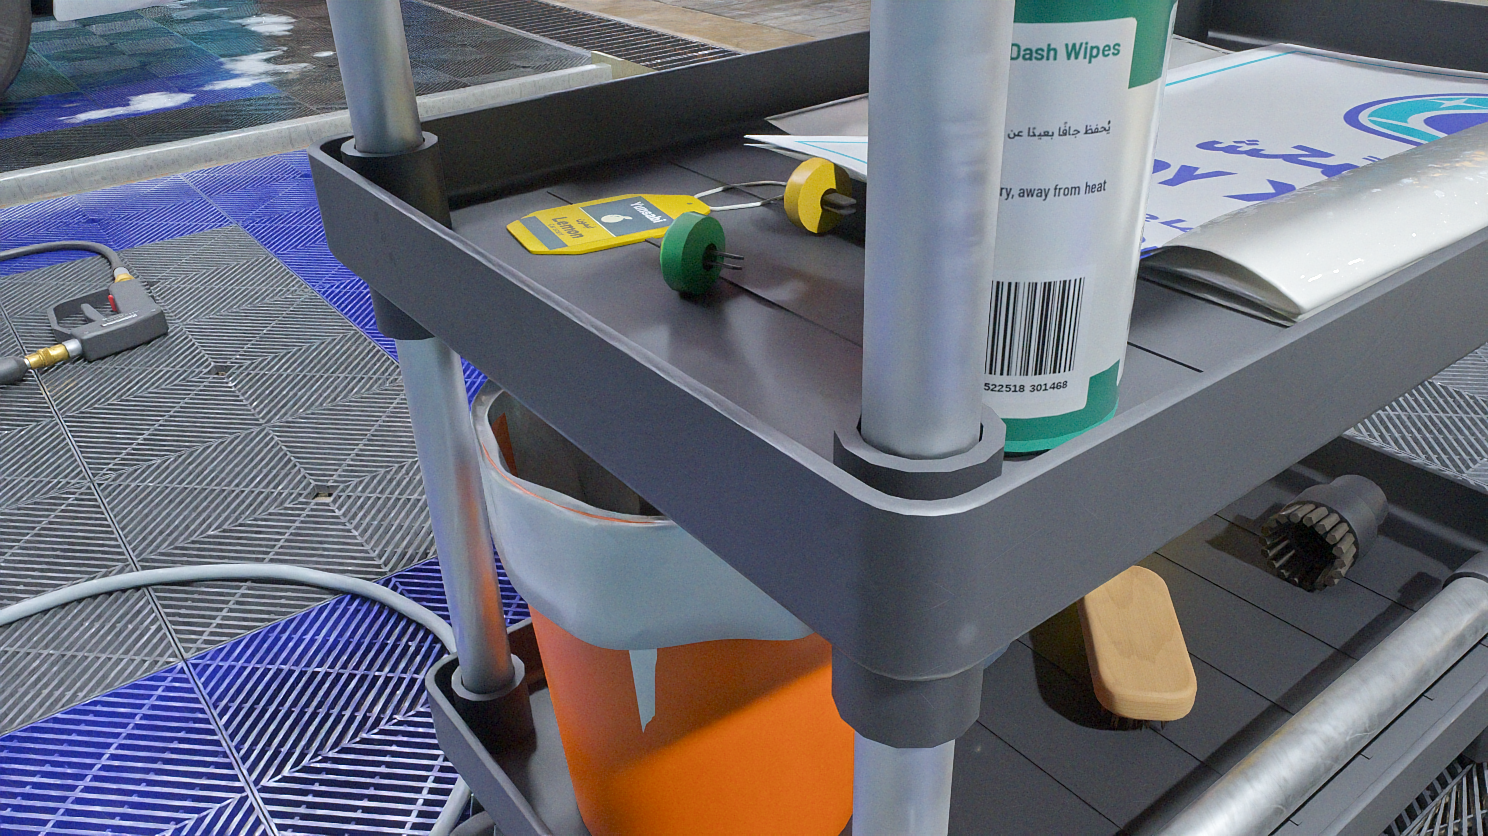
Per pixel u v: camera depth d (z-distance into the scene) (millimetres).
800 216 546
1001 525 285
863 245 546
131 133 2678
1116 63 316
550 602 532
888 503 276
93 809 916
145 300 1716
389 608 1126
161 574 1163
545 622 574
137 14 4029
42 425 1467
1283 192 559
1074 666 783
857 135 670
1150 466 322
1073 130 322
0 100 2982
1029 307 348
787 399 416
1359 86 761
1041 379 360
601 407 379
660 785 590
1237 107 723
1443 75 779
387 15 520
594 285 512
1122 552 331
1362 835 639
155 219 2147
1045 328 352
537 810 687
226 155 2490
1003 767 706
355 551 1216
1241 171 594
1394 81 770
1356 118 685
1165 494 334
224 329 1714
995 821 671
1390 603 832
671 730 565
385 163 539
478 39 3508
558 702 615
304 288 1844
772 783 594
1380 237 497
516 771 714
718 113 707
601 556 494
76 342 1610
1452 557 877
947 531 276
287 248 2004
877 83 257
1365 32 834
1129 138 331
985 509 278
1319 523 819
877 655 298
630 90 662
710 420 325
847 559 292
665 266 486
